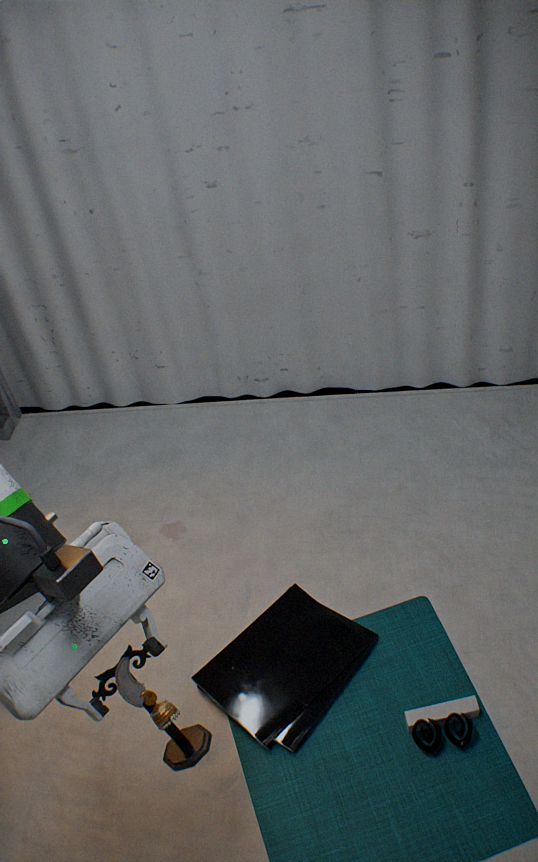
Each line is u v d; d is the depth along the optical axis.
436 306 1.354
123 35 1.056
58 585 0.598
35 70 1.093
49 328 1.450
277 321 1.411
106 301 1.397
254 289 1.352
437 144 1.140
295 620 1.099
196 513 1.320
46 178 1.215
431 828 0.877
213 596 1.188
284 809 0.923
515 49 1.019
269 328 1.418
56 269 1.356
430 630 1.086
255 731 0.985
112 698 1.077
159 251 1.314
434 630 1.085
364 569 1.185
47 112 1.142
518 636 1.057
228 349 1.451
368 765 0.952
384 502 1.278
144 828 0.927
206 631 1.142
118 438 1.492
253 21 1.024
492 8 0.987
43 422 1.564
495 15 0.993
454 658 1.047
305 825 0.904
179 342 1.447
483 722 0.970
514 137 1.112
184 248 1.313
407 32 1.022
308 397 1.499
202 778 0.971
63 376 1.536
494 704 0.988
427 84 1.071
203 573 1.224
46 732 1.047
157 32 1.041
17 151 1.194
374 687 1.034
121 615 0.714
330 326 1.408
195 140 1.164
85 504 1.374
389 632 1.094
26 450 1.507
